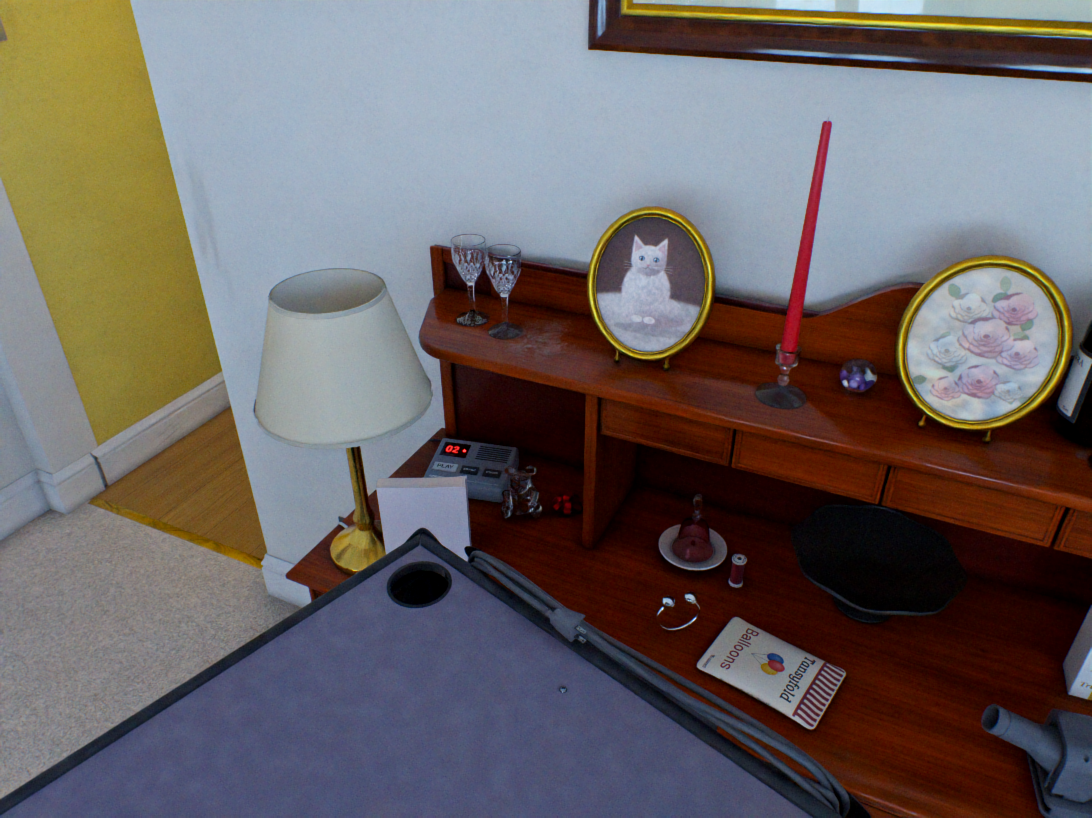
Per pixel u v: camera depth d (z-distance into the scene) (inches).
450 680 29.62
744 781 26.17
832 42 40.41
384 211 59.02
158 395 113.21
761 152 45.59
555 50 47.85
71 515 103.09
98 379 104.02
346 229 61.39
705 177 47.65
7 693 79.92
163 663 82.94
